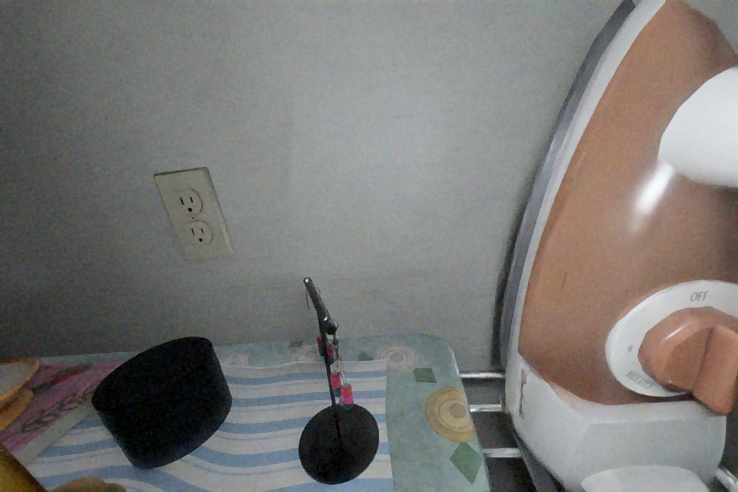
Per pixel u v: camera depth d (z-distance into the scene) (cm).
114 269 38.1
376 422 20.7
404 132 29.6
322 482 17.3
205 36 27.8
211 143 31.4
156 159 32.5
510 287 18.8
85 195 34.6
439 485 16.8
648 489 14.6
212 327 40.3
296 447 20.1
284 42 27.5
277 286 37.2
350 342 31.0
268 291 37.6
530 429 18.1
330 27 26.9
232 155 31.7
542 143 29.0
